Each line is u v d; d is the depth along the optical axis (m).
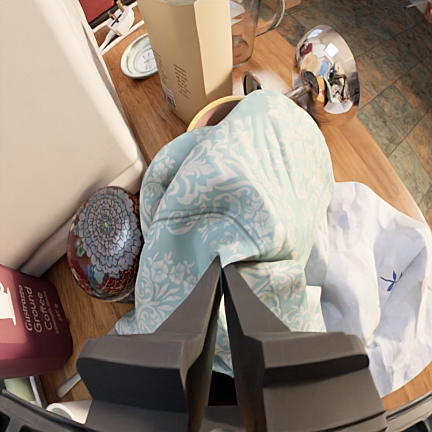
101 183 0.214
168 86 0.255
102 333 0.232
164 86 0.265
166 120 0.304
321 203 0.184
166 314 0.141
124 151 0.207
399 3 1.782
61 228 0.225
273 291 0.133
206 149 0.131
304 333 0.057
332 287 0.185
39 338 0.178
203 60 0.192
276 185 0.137
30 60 0.100
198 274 0.151
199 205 0.132
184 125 0.298
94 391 0.051
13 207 0.157
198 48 0.181
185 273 0.147
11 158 0.131
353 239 0.198
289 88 0.301
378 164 0.257
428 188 1.144
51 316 0.213
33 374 0.184
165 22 0.170
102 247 0.160
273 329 0.070
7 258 0.186
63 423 0.053
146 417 0.051
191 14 0.154
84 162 0.184
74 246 0.163
